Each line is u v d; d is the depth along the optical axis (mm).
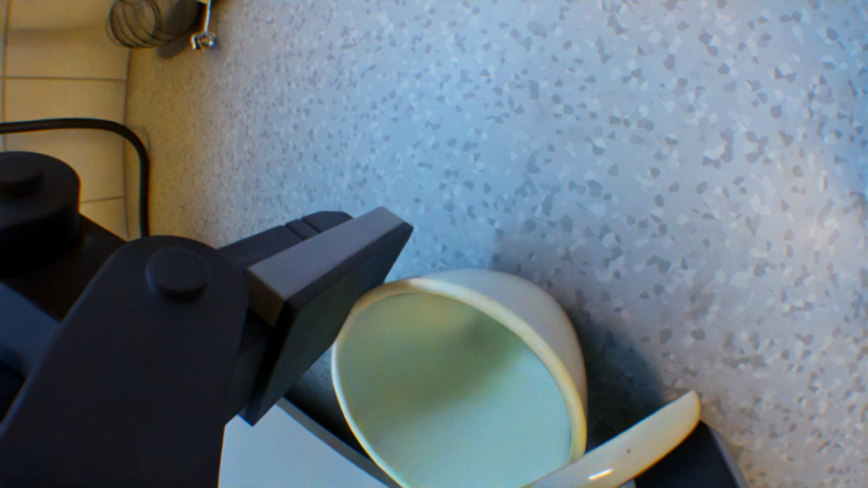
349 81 96
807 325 53
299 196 115
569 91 70
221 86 131
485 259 87
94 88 184
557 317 52
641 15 59
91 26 163
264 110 118
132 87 201
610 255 72
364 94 95
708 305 63
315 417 138
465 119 82
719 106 56
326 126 104
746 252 58
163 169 178
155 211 196
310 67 103
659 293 68
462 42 78
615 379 76
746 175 56
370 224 53
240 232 139
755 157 54
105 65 185
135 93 198
